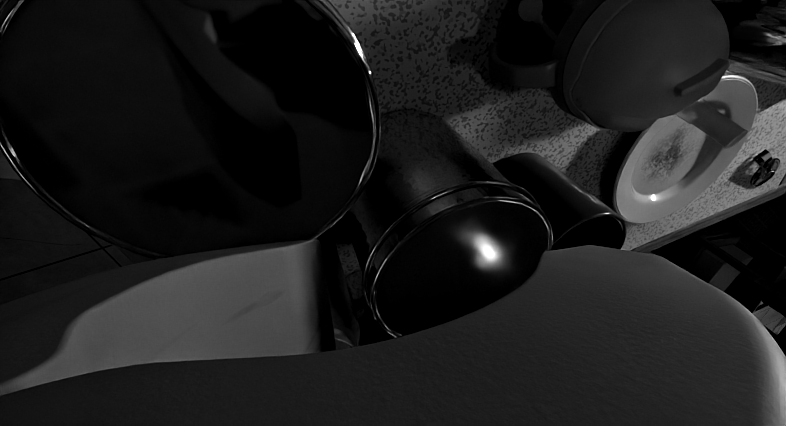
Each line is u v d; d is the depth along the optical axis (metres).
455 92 0.280
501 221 0.195
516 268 0.224
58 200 0.119
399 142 0.234
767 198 0.543
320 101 0.129
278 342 0.086
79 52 0.100
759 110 0.417
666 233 0.506
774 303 2.510
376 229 0.199
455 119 0.293
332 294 0.220
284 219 0.151
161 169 0.124
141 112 0.113
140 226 0.133
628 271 0.056
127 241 0.134
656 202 0.429
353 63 0.125
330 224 0.159
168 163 0.124
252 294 0.079
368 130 0.141
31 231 0.952
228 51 0.111
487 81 0.283
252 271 0.079
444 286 0.211
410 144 0.229
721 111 0.380
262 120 0.126
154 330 0.058
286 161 0.137
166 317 0.060
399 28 0.240
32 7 0.092
